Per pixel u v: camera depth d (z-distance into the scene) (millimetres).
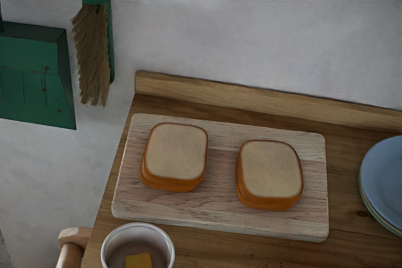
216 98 961
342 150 924
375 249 811
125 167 865
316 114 947
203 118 957
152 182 834
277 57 899
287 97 937
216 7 850
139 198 831
